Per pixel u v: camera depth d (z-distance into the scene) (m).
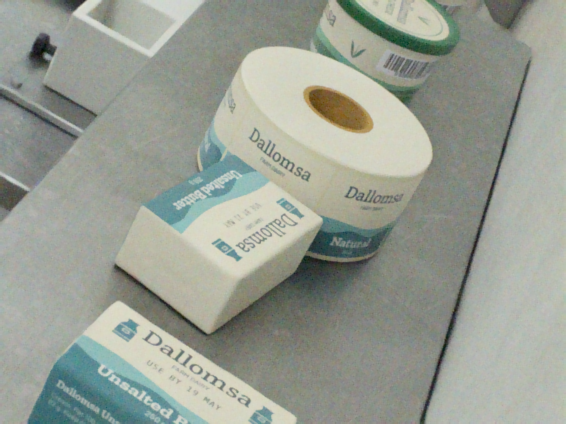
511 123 1.215
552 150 0.916
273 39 1.119
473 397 0.732
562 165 0.848
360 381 0.831
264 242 0.819
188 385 0.696
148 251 0.802
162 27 1.997
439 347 0.892
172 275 0.800
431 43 1.065
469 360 0.802
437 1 1.181
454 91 1.189
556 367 0.592
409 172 0.899
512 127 1.193
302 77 0.936
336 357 0.838
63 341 0.747
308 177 0.878
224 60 1.058
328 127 0.899
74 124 1.889
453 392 0.796
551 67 1.151
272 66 0.929
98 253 0.817
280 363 0.812
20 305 0.754
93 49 1.892
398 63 1.073
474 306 0.887
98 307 0.780
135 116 0.946
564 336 0.608
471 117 1.165
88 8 1.906
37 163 1.809
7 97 1.891
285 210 0.854
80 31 1.886
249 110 0.888
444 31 1.099
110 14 2.007
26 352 0.728
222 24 1.101
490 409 0.675
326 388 0.812
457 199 1.049
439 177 1.063
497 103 1.209
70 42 1.895
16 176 1.769
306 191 0.882
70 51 1.901
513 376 0.665
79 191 0.855
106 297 0.790
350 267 0.918
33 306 0.758
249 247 0.808
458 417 0.742
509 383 0.666
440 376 0.869
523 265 0.797
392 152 0.910
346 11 1.064
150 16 1.995
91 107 1.926
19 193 1.765
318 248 0.903
